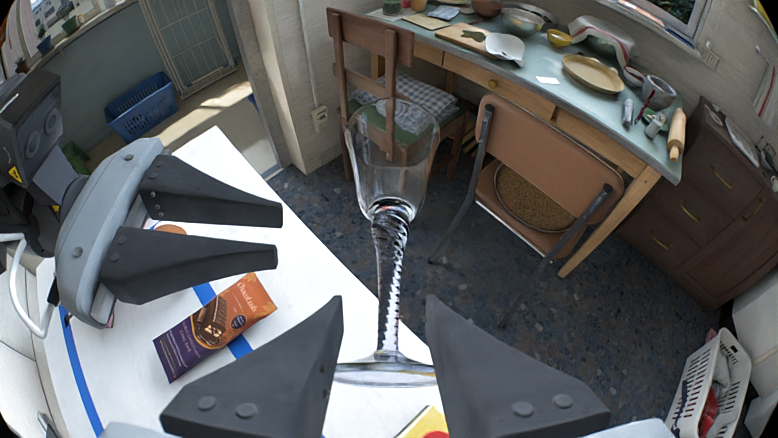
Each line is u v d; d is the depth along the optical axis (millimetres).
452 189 1529
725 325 956
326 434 314
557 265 1280
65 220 106
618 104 770
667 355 983
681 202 959
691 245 1007
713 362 708
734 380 698
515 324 1133
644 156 651
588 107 739
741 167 653
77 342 341
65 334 343
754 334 694
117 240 114
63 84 1337
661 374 938
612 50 910
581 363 1020
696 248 988
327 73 1258
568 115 821
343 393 345
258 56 1093
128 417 291
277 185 1543
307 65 1152
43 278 400
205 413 50
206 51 2210
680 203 963
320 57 1173
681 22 774
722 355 770
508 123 615
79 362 321
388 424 323
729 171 711
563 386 59
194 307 401
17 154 66
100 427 269
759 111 572
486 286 1231
